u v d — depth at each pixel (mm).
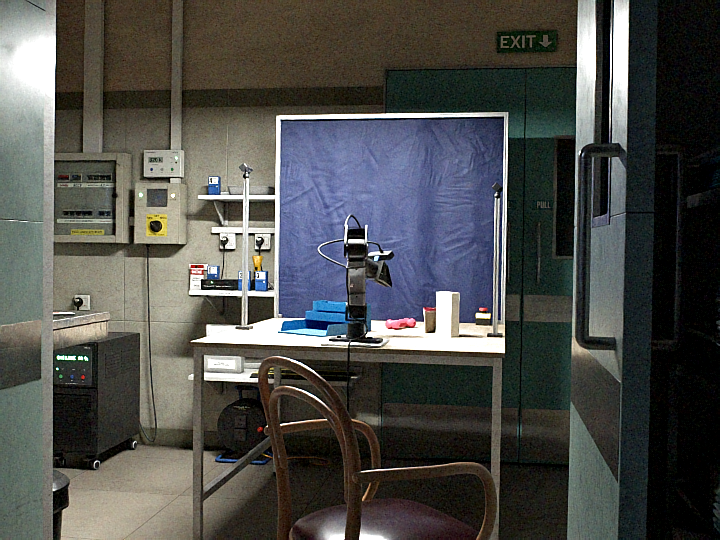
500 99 4266
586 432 1583
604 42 1530
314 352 2875
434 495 3728
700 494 1856
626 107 1187
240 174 4486
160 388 4579
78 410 4041
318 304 3483
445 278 3907
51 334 2218
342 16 4390
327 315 3356
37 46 2031
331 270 3991
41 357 2078
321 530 1821
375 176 3948
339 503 3590
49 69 2181
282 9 4439
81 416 4027
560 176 5154
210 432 4540
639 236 1181
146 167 4509
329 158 3989
